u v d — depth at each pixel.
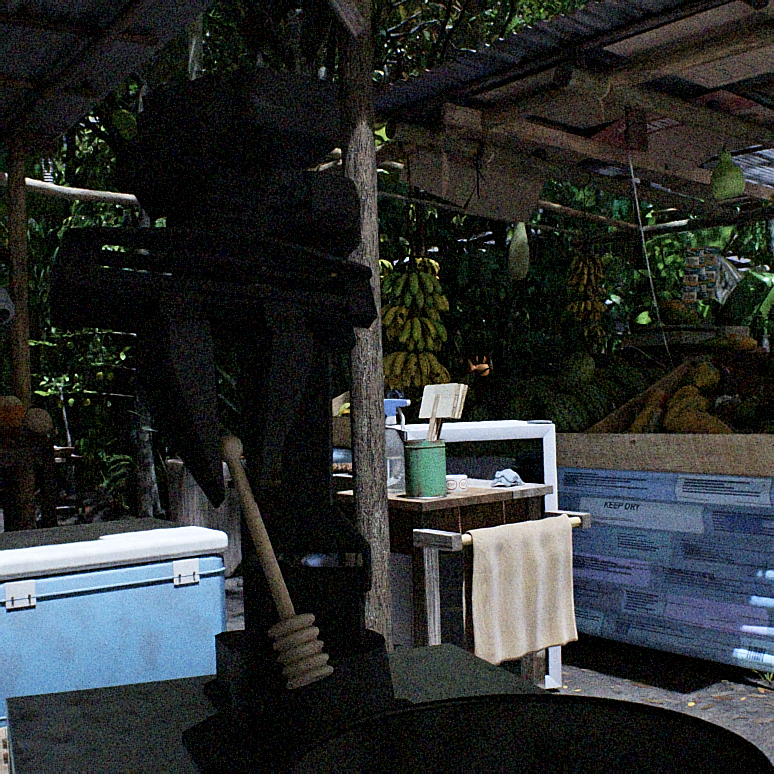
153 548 2.131
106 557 2.069
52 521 3.806
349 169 2.311
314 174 0.772
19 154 4.330
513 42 3.697
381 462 2.316
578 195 8.275
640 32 3.556
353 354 2.316
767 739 2.736
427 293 4.614
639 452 3.665
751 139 4.328
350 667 0.785
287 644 0.413
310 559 5.290
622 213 7.913
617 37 3.538
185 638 2.170
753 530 3.265
